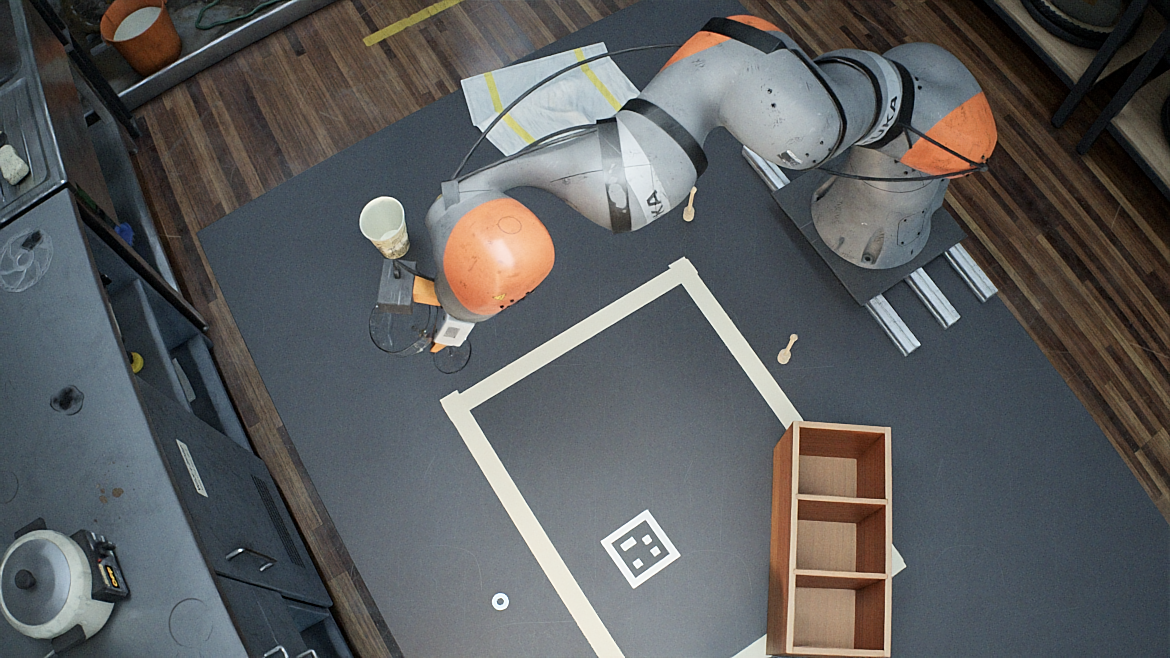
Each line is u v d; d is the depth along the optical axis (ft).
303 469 7.924
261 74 9.687
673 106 3.323
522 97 3.474
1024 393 5.097
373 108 9.443
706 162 3.415
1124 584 4.632
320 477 4.982
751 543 4.805
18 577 4.095
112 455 4.955
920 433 5.020
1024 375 5.141
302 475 7.902
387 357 5.258
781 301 5.353
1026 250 8.660
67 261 5.473
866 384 5.142
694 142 3.323
